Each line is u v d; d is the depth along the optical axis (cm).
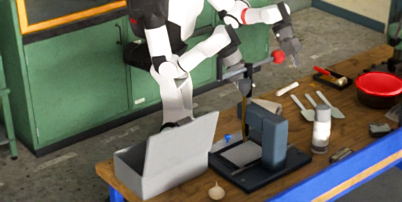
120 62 428.5
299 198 234.4
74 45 401.3
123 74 433.8
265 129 244.8
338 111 294.2
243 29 489.1
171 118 323.3
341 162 243.6
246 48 499.1
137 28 301.2
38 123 406.5
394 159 268.0
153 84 453.8
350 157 246.4
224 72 493.9
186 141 235.8
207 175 254.4
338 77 321.9
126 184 247.8
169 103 319.5
